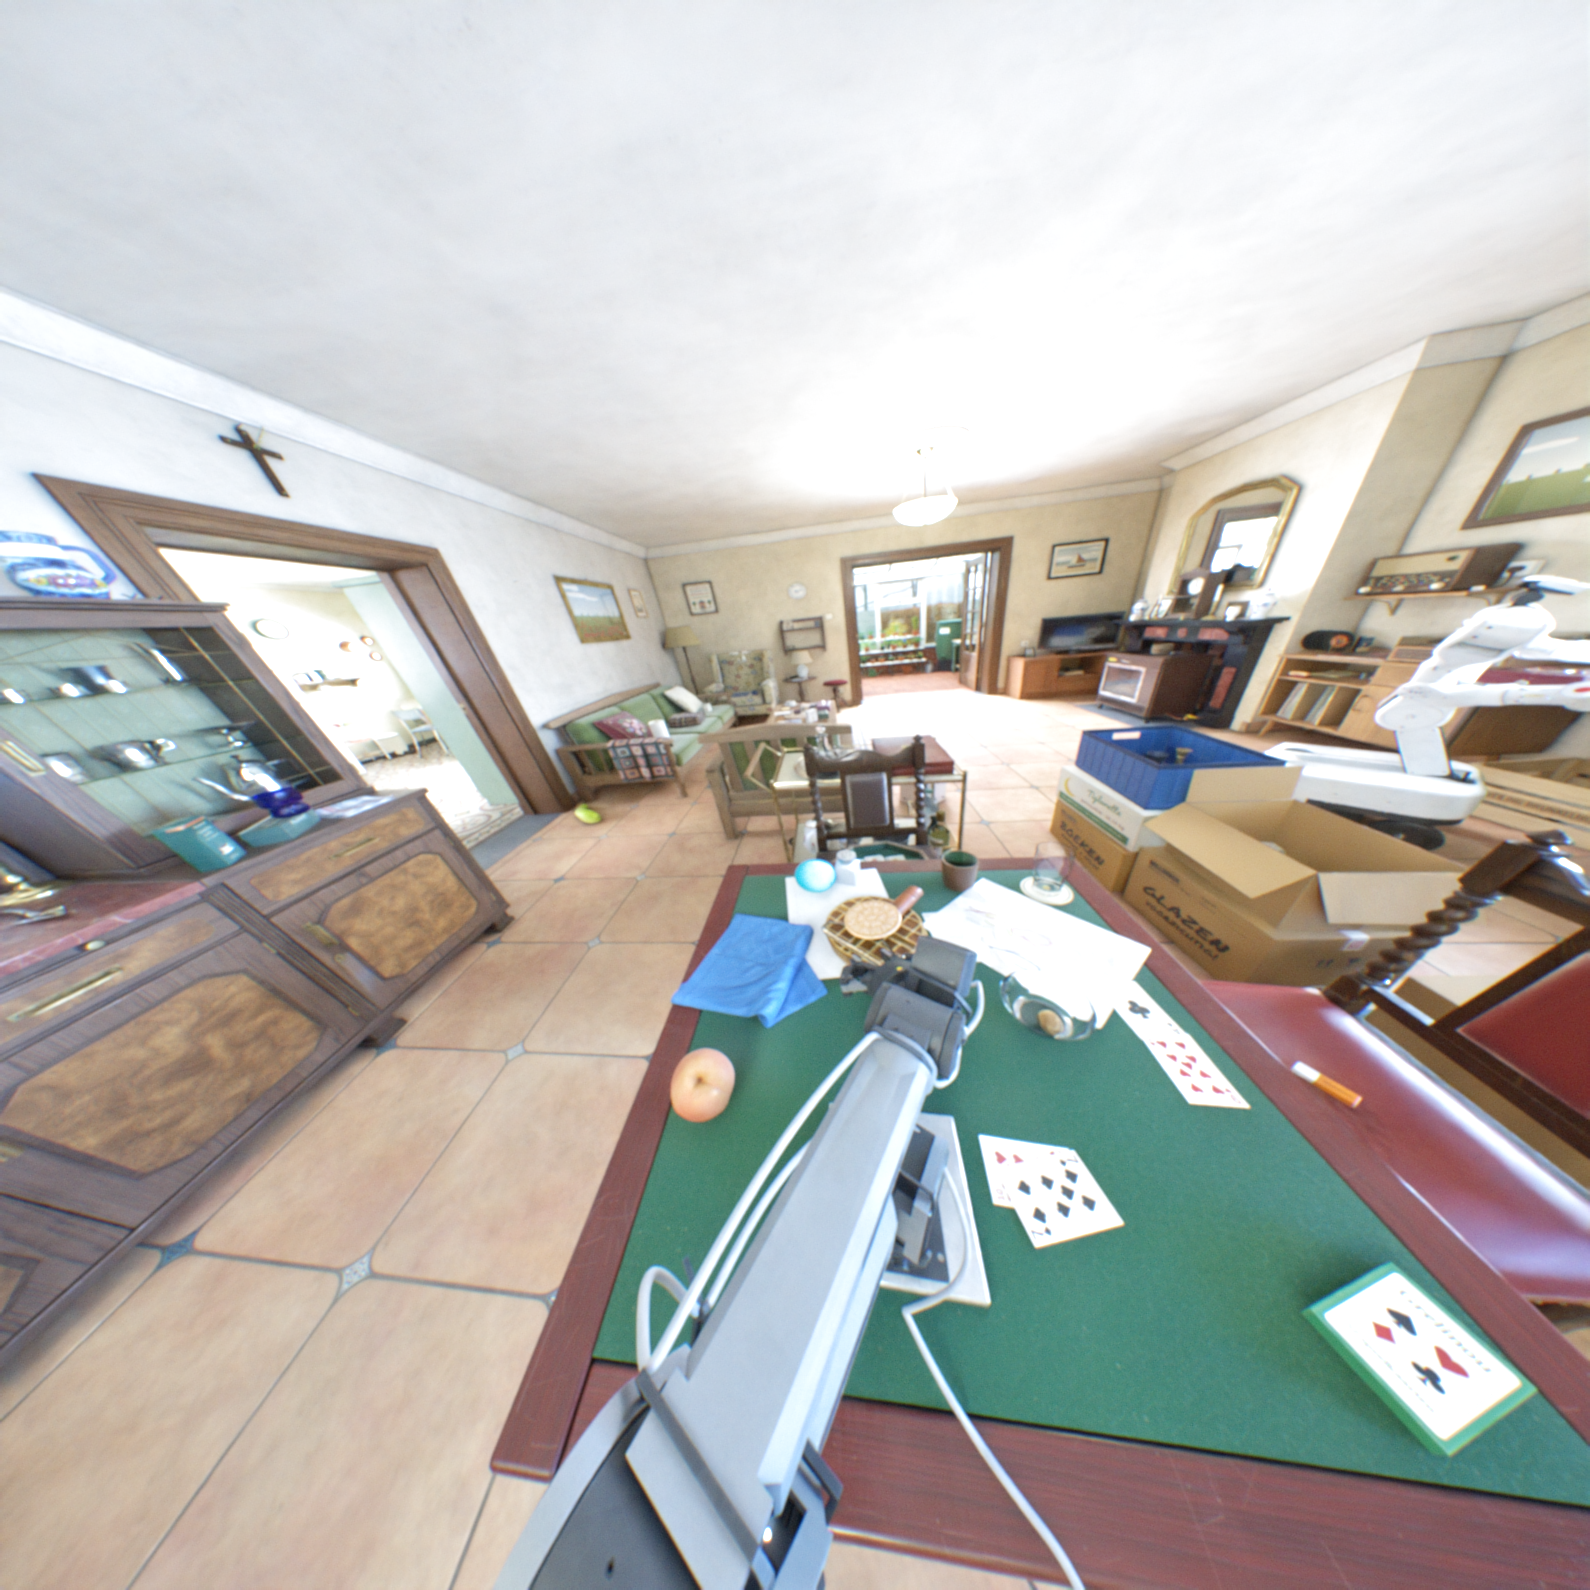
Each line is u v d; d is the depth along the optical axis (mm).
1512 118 975
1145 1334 316
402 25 653
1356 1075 632
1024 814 2227
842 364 1644
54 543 970
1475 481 2098
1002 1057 519
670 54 718
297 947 1091
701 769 3529
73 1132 759
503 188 897
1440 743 1553
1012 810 2283
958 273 1256
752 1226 251
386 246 994
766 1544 149
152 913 873
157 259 967
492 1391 651
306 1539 555
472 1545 540
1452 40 814
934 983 373
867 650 7483
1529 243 1384
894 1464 278
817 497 3374
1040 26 732
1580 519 1822
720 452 2332
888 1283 344
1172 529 3481
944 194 1011
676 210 982
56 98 692
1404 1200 368
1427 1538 241
